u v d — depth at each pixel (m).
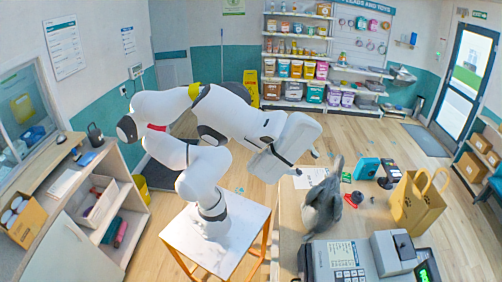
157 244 1.445
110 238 1.299
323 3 2.380
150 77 2.167
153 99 0.574
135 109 0.608
